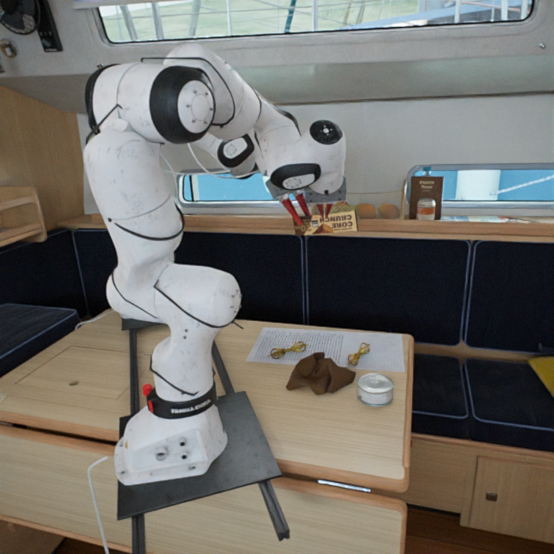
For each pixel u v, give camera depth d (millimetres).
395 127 1997
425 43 1431
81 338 1481
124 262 735
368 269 1852
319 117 2062
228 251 2007
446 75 1575
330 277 1913
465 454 1508
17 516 1194
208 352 848
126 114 645
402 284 1832
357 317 1939
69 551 1582
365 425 1013
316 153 954
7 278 1849
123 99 637
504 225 1631
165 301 773
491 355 1905
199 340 799
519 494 1482
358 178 2076
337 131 949
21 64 1730
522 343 1785
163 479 850
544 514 1481
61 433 1254
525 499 1482
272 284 1999
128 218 672
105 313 1665
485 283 1744
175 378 828
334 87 1732
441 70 1535
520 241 1664
